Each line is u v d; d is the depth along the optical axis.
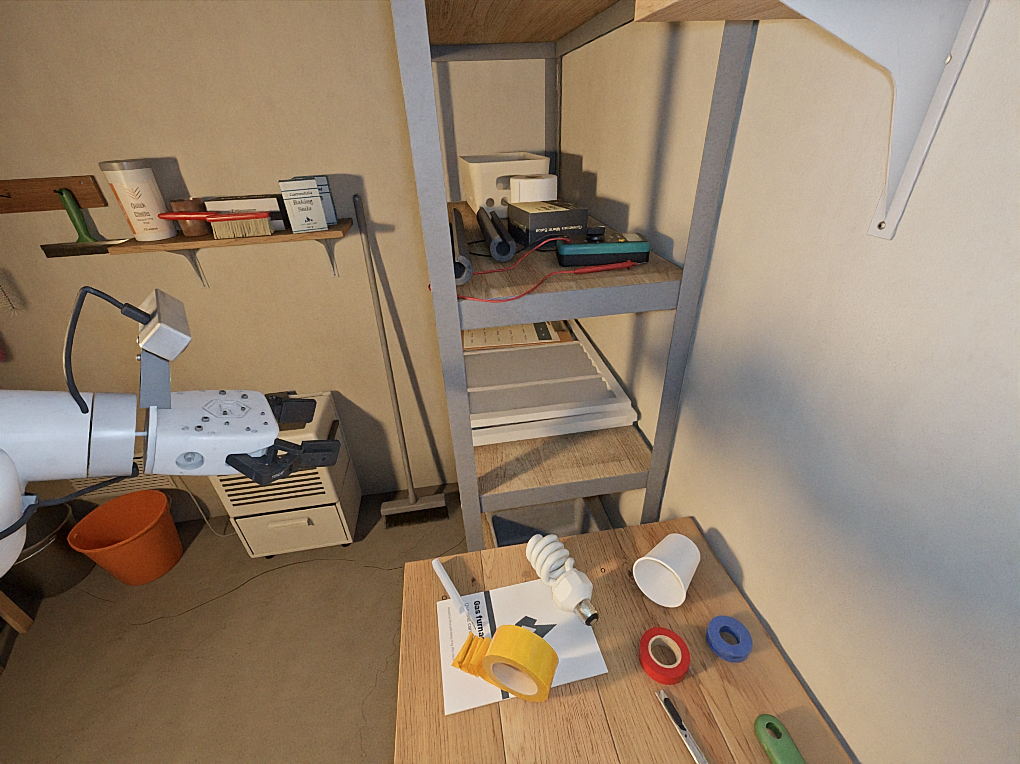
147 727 1.270
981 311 0.320
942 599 0.371
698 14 0.356
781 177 0.490
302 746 1.216
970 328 0.328
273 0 1.127
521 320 0.637
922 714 0.401
